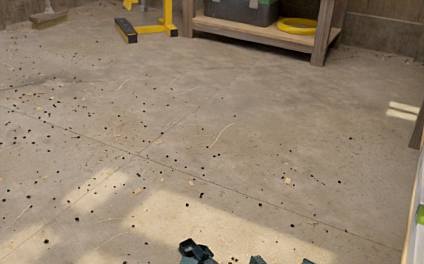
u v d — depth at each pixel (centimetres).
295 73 196.5
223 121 152.7
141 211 108.6
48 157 127.6
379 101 174.1
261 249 99.1
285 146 139.7
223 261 95.4
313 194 118.2
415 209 77.1
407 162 134.9
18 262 92.3
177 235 101.8
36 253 94.8
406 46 222.8
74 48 211.4
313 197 117.0
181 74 188.9
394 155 138.1
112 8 282.0
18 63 190.9
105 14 268.4
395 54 227.2
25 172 120.6
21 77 177.7
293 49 208.0
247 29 215.1
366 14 228.4
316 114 161.1
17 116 148.6
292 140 143.3
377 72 202.8
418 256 63.3
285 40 208.2
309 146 140.5
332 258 97.7
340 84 187.7
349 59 216.9
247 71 195.8
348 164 132.2
